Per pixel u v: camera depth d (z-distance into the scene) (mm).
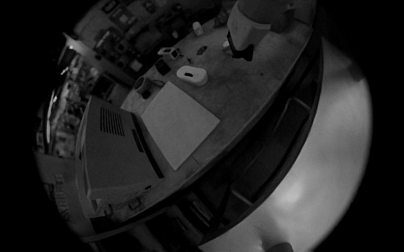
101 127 226
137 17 1239
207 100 332
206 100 333
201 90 352
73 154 1950
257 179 906
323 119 169
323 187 116
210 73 360
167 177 306
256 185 888
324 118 167
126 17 1088
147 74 540
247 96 286
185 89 381
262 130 1037
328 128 155
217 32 434
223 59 359
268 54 294
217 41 407
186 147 299
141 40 1718
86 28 637
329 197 89
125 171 204
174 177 298
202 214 796
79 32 567
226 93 314
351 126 99
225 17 381
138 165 259
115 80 2014
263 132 1027
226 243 165
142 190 254
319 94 190
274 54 284
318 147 161
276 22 254
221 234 186
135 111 474
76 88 2508
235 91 305
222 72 342
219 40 405
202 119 306
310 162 162
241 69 318
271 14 77
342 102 133
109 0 535
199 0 1578
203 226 741
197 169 280
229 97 307
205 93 342
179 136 319
